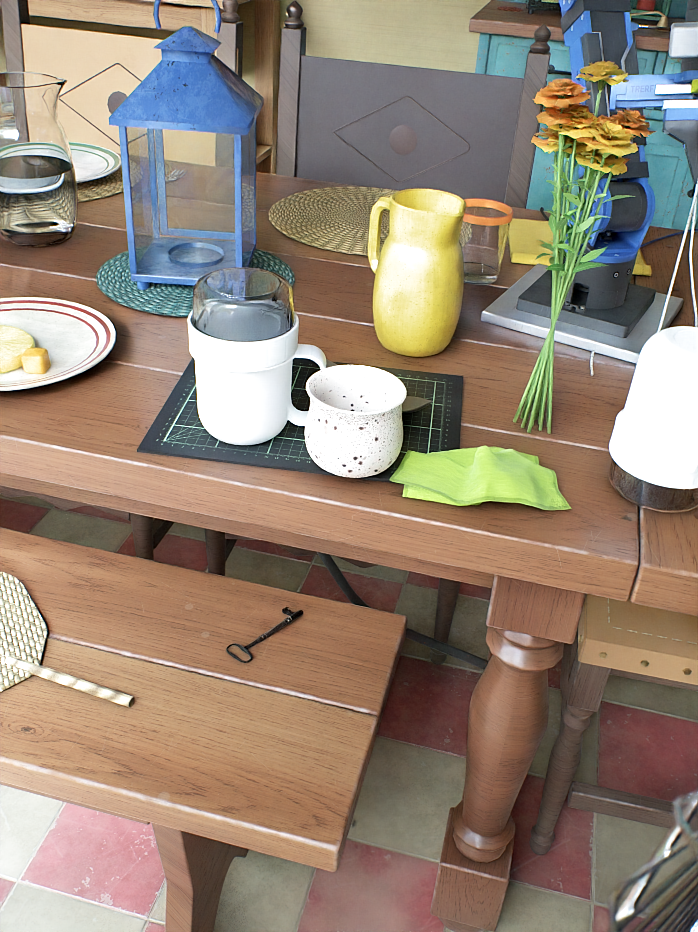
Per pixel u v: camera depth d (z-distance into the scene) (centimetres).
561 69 258.7
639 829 141.9
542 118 76.1
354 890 130.7
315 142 166.7
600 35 105.7
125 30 330.5
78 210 139.3
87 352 98.6
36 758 92.8
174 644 107.2
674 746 155.9
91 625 109.0
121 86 170.2
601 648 111.9
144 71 167.8
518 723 100.3
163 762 93.3
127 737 95.6
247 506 82.9
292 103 163.8
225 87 103.8
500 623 92.6
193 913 109.9
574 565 77.4
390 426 79.8
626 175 105.5
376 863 134.4
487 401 97.0
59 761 92.6
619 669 113.1
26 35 170.5
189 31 103.0
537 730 101.5
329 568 144.8
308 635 109.8
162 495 84.7
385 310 101.6
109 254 125.1
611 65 76.8
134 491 85.4
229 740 96.1
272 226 138.5
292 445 86.9
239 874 131.6
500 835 114.3
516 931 127.0
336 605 114.5
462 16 300.7
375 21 308.1
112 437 86.7
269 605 113.7
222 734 96.7
